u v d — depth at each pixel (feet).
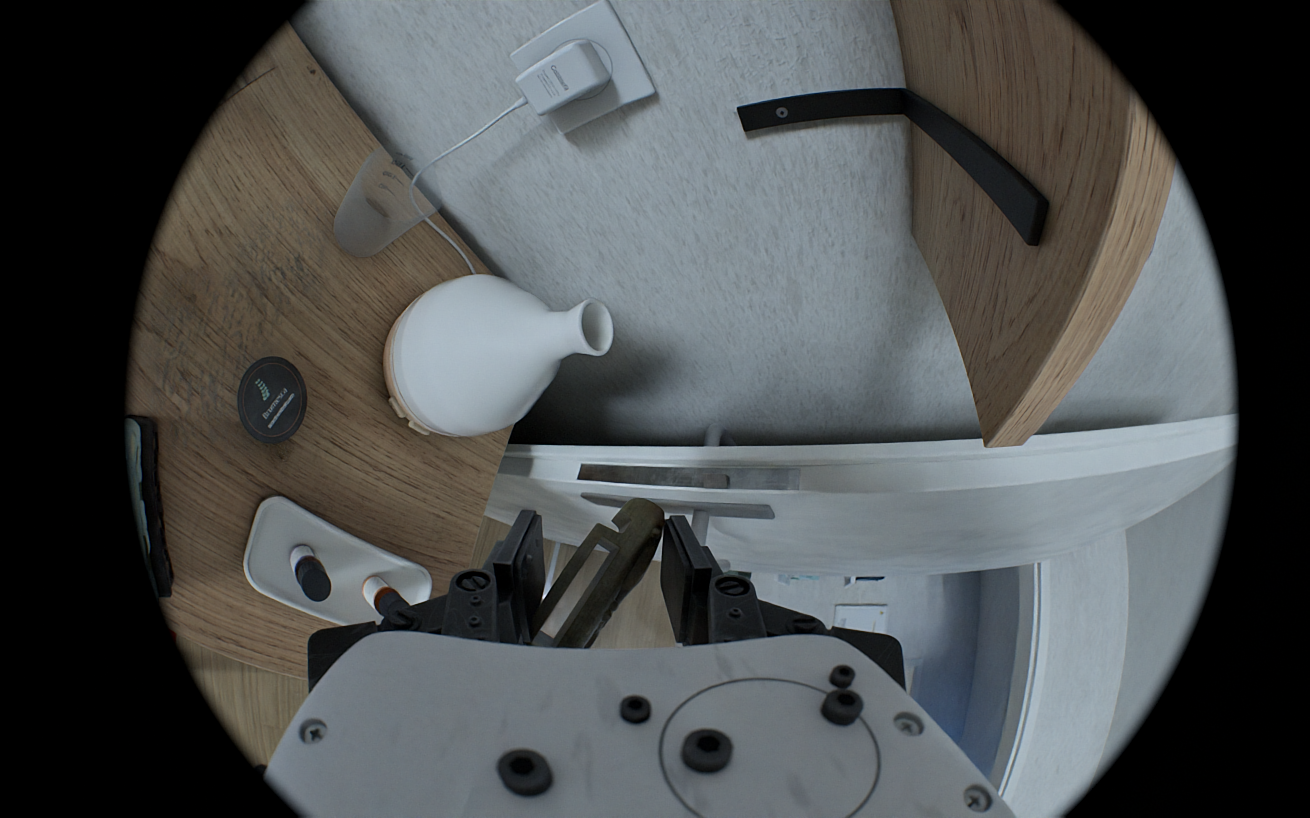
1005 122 0.209
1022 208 0.238
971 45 0.175
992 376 0.441
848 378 1.443
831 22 0.377
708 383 1.676
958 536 1.261
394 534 0.754
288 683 1.125
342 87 0.417
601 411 2.137
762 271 1.054
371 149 0.587
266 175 0.305
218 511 0.279
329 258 0.564
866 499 0.917
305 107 0.317
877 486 0.865
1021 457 0.707
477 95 0.587
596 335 0.736
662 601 8.204
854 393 1.529
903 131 0.553
